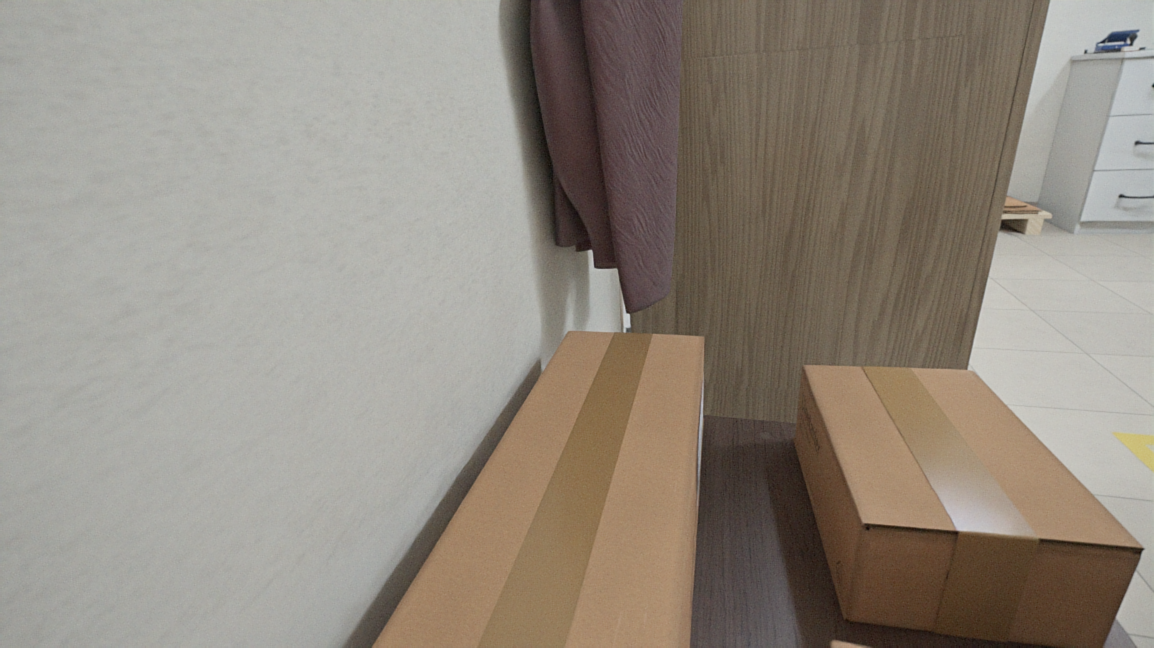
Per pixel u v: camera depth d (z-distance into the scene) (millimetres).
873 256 1068
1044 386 1441
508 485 426
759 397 1252
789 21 964
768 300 1158
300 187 302
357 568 362
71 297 198
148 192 223
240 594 273
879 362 1143
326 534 332
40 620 193
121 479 217
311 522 319
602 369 589
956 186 989
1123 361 1528
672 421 490
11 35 179
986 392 529
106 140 208
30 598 190
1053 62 2692
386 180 376
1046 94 2747
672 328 1247
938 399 523
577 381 569
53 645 197
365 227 357
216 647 261
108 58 207
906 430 482
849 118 991
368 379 365
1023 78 905
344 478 346
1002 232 2724
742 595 454
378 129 366
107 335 210
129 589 222
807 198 1061
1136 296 1917
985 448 453
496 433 575
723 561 487
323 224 320
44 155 189
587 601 325
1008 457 441
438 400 456
